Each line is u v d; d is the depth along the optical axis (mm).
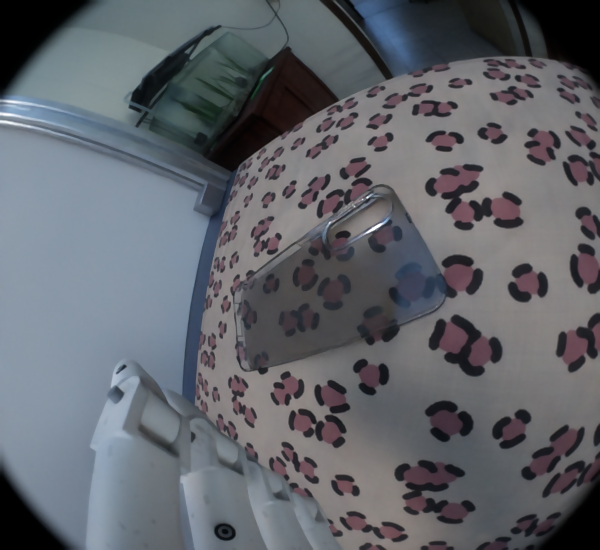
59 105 78
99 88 365
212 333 238
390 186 118
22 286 108
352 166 143
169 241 286
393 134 122
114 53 318
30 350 110
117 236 225
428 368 85
